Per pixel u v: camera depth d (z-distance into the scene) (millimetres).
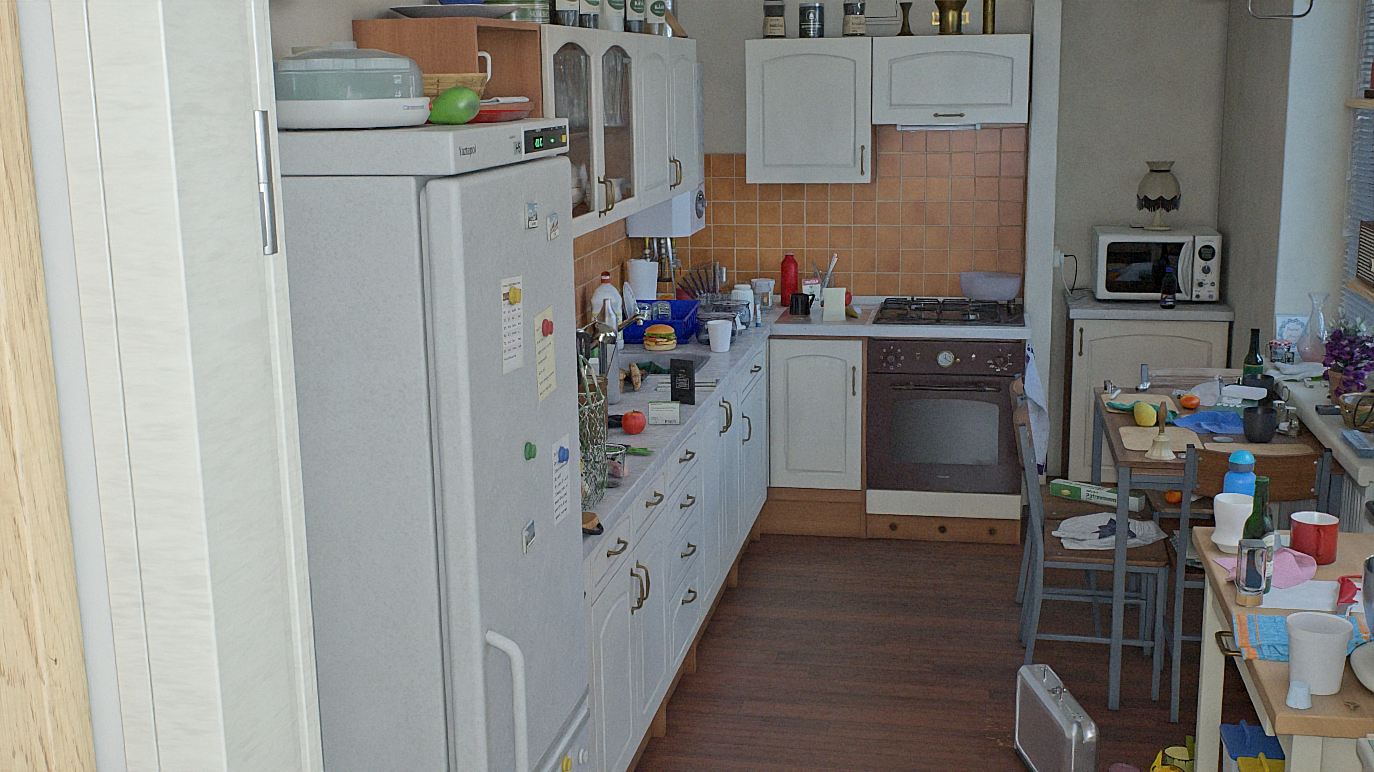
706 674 4579
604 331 3893
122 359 822
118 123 793
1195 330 5949
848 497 5860
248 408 879
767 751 4052
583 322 5301
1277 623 2606
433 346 2146
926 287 6202
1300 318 5077
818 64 5808
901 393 5729
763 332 5599
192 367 816
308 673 1023
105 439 834
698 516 4479
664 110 5134
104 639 866
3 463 806
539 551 2510
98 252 811
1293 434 4300
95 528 852
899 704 4338
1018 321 5681
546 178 2498
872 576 5442
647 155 4892
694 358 5165
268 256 957
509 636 2359
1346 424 4088
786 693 4429
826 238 6243
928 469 5768
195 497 830
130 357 820
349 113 2137
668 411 4141
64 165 809
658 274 6418
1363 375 4246
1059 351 6627
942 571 5483
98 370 826
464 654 2224
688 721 4248
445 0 3729
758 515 5861
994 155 6040
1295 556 2972
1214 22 6224
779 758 4009
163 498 834
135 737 871
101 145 798
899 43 5732
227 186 849
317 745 1063
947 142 6066
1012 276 6124
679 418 4143
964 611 5074
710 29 6168
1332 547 2950
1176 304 6095
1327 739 2302
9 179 789
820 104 5838
